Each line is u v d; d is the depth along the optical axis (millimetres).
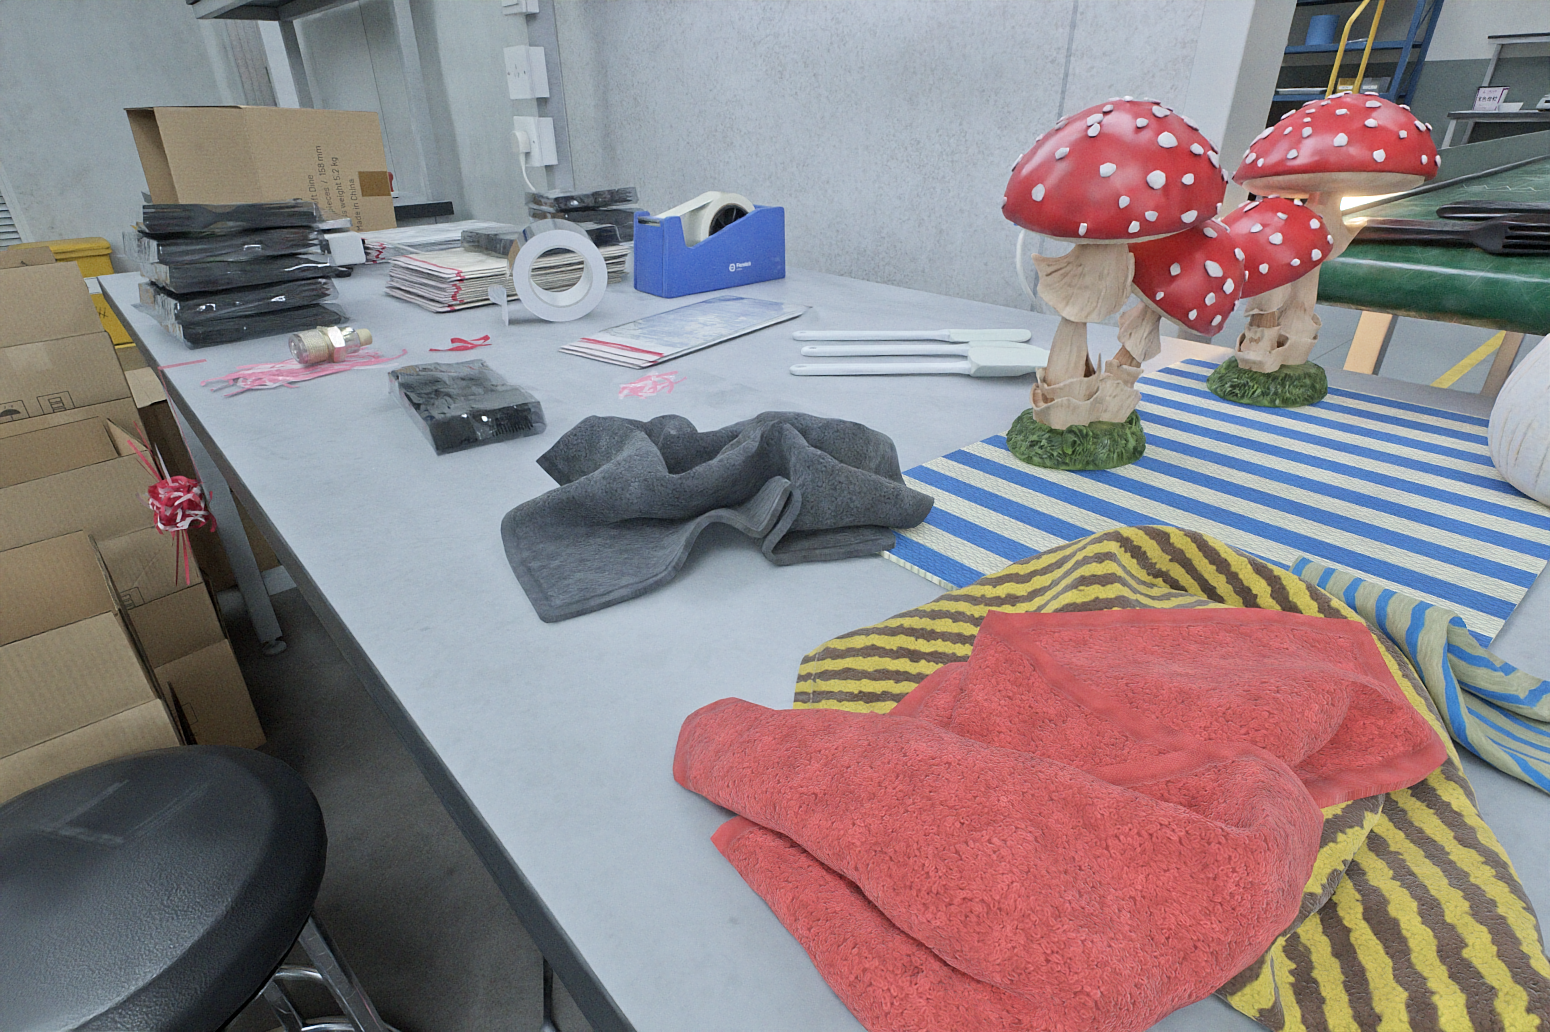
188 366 832
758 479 506
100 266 3706
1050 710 295
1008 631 314
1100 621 339
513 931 1079
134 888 588
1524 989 205
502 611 418
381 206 1674
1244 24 792
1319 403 661
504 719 344
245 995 558
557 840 287
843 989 225
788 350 846
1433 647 314
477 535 493
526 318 994
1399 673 319
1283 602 355
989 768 245
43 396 1281
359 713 1474
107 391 1337
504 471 579
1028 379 745
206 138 1449
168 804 659
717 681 365
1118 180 448
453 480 566
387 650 390
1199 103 843
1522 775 298
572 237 923
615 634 398
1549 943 246
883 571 447
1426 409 645
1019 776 242
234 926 565
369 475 576
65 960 539
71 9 3565
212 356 865
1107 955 205
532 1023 970
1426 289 700
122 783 681
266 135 1505
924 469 558
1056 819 232
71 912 572
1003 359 757
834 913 240
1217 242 497
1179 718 283
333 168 1594
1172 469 551
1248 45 803
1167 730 276
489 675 371
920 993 215
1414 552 446
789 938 252
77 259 3644
